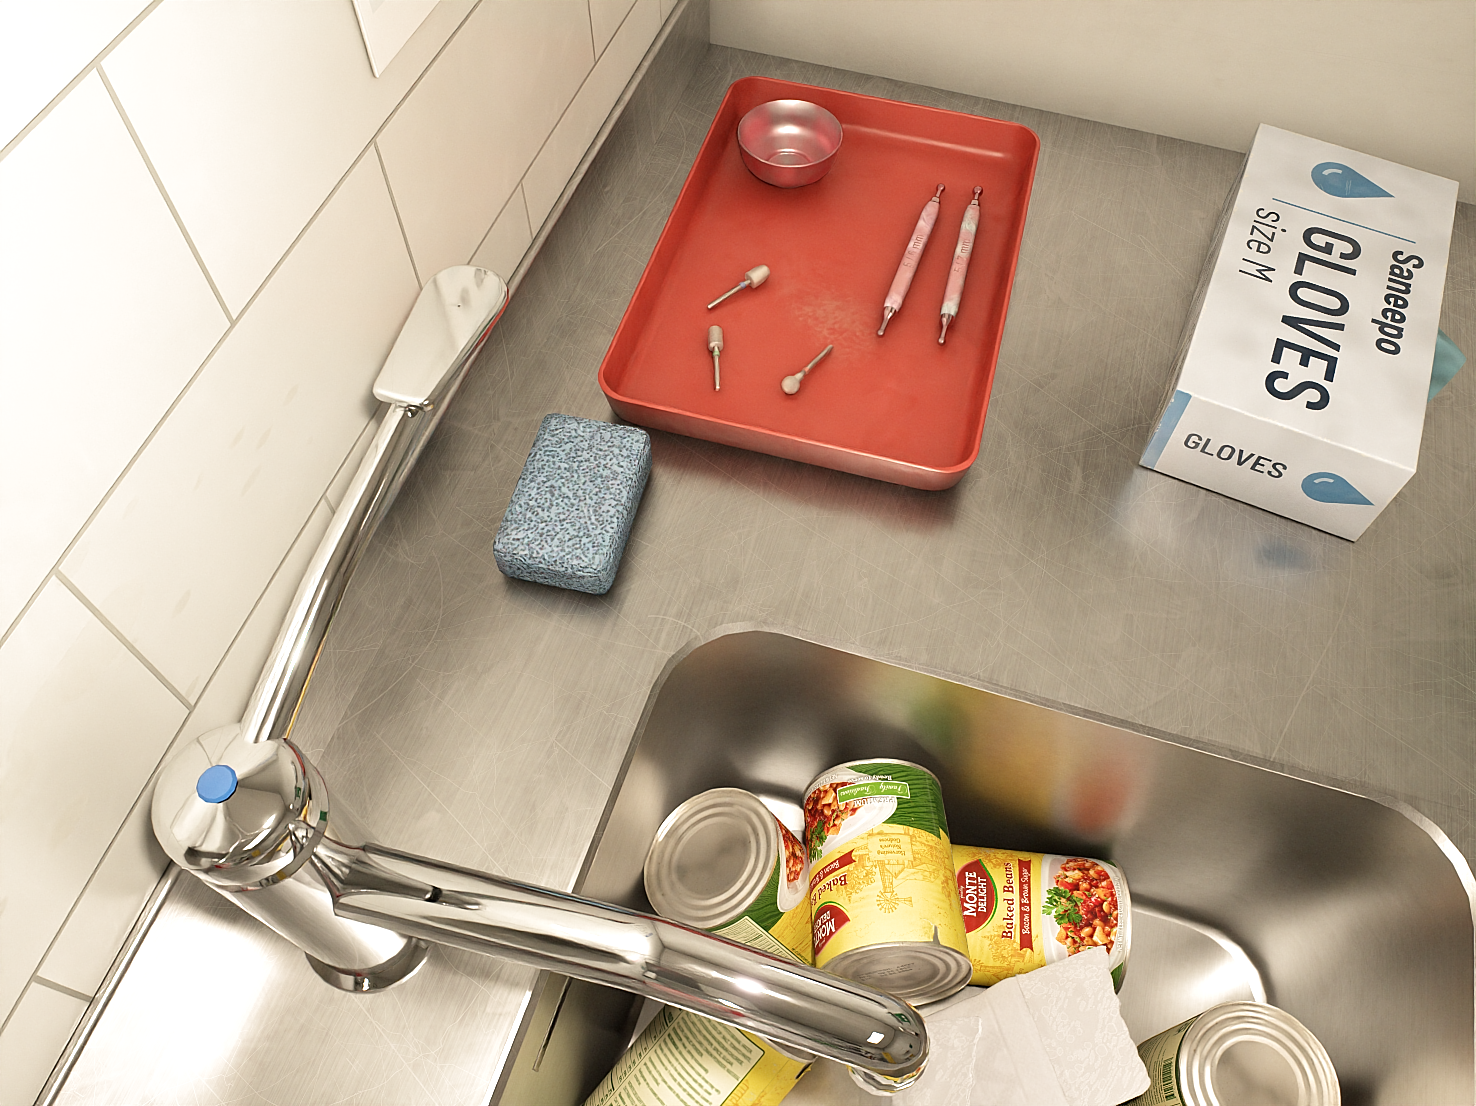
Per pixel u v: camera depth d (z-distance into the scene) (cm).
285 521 43.2
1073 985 56.0
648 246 67.3
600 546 52.6
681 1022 53.4
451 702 51.6
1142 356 62.9
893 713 56.9
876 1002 31.4
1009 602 54.5
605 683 52.1
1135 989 62.9
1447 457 59.3
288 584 44.7
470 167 50.1
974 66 73.4
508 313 57.2
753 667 57.1
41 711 32.9
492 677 52.2
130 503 34.4
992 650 53.1
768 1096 52.6
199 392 36.3
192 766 32.8
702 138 72.6
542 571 53.1
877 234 67.5
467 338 38.1
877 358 62.3
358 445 47.1
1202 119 71.4
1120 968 57.6
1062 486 58.1
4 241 27.3
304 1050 43.6
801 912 57.0
